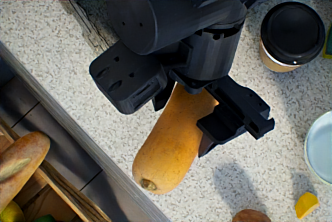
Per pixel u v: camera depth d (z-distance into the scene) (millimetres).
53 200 1266
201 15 587
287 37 801
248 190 880
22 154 1129
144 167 717
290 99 898
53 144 1747
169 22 568
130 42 597
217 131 669
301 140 891
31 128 1751
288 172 884
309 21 803
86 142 1192
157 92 637
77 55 900
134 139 887
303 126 893
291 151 888
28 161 1133
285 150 888
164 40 576
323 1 917
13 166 1128
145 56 627
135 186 955
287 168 885
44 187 1272
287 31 802
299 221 876
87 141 1118
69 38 903
